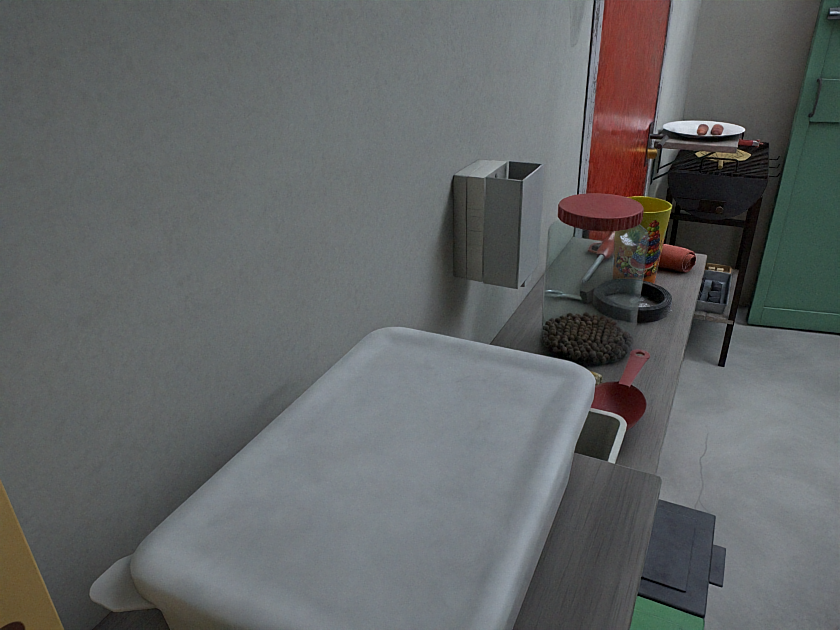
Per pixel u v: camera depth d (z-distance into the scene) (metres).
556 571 0.348
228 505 0.293
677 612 1.120
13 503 0.277
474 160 0.691
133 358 0.322
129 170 0.300
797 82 2.664
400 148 0.535
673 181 2.413
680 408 2.404
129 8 0.284
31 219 0.262
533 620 0.321
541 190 0.677
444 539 0.271
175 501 0.368
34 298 0.269
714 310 2.603
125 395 0.322
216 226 0.358
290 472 0.312
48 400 0.283
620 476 0.413
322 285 0.466
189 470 0.374
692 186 2.390
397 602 0.244
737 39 2.694
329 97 0.432
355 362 0.399
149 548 0.269
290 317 0.437
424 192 0.593
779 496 1.983
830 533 1.846
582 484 0.408
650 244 0.950
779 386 2.515
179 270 0.339
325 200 0.450
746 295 3.118
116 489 0.327
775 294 2.866
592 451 0.624
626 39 1.346
